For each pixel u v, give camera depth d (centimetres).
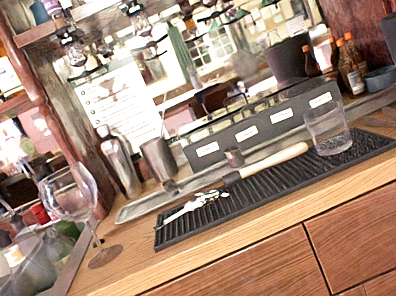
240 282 65.5
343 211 64.1
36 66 97.6
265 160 79.3
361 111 91.5
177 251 64.5
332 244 65.3
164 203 87.1
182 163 119.7
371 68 117.6
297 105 102.0
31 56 97.2
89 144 114.0
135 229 83.3
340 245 65.4
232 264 64.6
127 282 63.8
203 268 64.4
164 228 75.9
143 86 114.7
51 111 95.8
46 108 94.4
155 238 71.0
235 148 94.0
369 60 116.7
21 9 106.4
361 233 65.3
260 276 65.5
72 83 112.9
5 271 91.5
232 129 102.0
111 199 111.3
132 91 114.8
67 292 67.6
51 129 95.4
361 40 116.2
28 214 119.3
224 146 102.8
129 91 114.7
